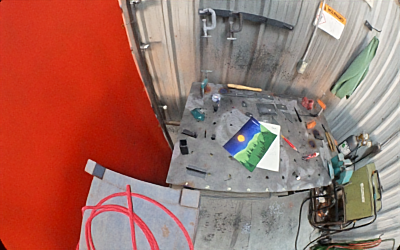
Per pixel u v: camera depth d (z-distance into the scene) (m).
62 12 0.099
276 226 1.017
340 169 0.468
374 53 0.276
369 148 0.584
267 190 0.538
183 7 0.675
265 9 0.579
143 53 1.006
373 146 0.503
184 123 0.777
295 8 0.501
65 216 0.143
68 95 0.195
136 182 0.245
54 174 0.150
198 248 0.934
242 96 0.911
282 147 0.675
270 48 0.824
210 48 0.925
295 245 0.798
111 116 0.370
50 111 0.151
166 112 1.654
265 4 0.551
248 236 0.992
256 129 0.749
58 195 0.145
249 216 1.134
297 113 0.813
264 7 0.570
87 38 0.206
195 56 0.982
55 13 0.082
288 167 0.600
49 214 0.097
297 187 0.526
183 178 0.587
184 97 1.411
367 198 0.316
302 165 0.597
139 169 0.594
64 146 0.194
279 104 0.877
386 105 0.354
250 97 0.911
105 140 0.351
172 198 0.231
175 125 1.843
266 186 0.551
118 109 0.410
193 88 0.965
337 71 0.726
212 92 0.939
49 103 0.145
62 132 0.189
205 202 1.253
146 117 0.635
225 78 1.112
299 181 0.544
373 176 0.349
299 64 0.806
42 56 0.098
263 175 0.586
